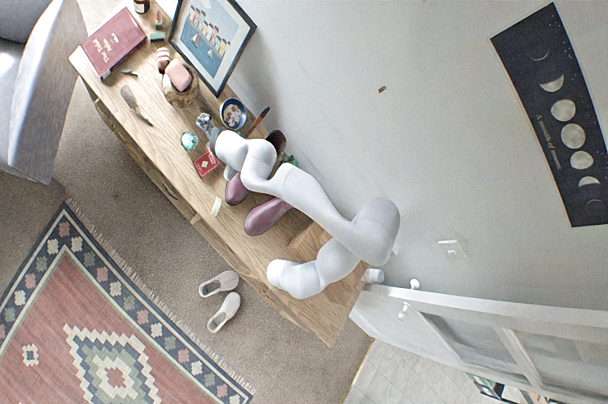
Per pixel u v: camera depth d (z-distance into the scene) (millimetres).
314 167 1328
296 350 2110
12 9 943
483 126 650
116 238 1669
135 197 1738
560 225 651
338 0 683
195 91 1108
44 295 1441
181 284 1819
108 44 1015
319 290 1008
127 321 1650
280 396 2029
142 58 1102
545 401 2301
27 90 933
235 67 1180
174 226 1830
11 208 1388
